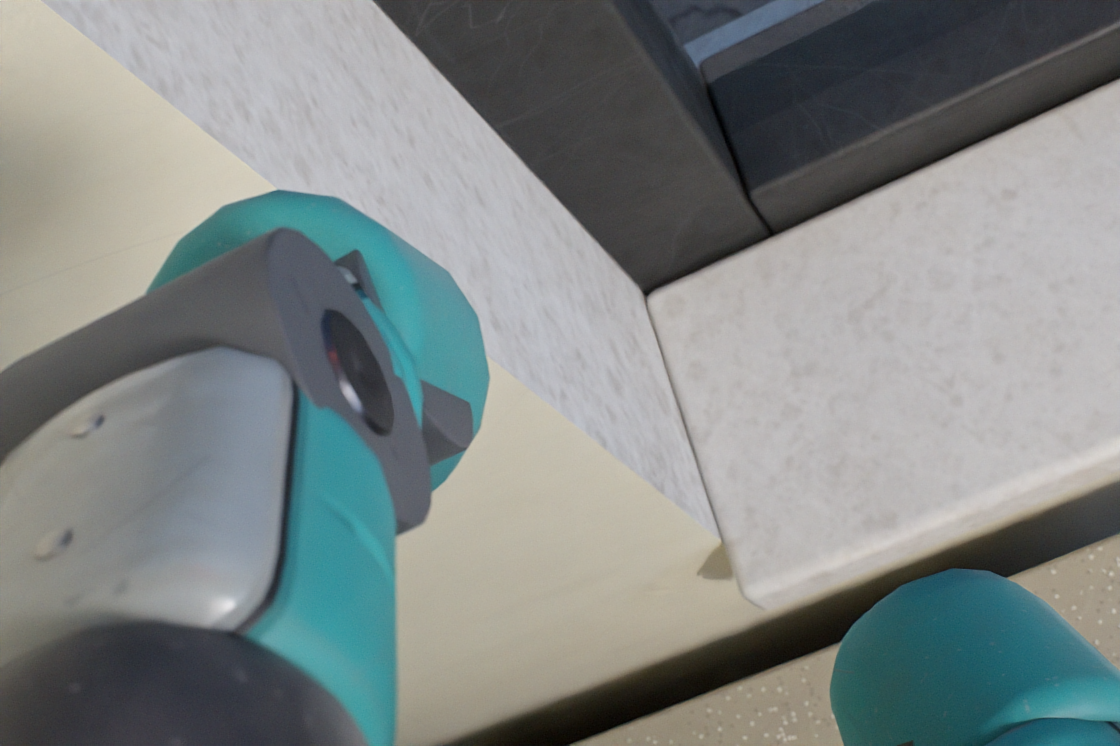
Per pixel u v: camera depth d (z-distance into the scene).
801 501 0.485
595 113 0.442
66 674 0.070
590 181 0.471
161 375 0.093
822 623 0.606
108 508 0.082
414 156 0.360
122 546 0.078
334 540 0.086
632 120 0.449
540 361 0.386
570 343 0.421
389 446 0.106
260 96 0.286
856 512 0.476
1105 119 0.489
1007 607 0.153
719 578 0.525
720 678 0.638
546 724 0.631
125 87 0.242
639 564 0.493
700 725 0.547
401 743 0.601
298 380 0.095
